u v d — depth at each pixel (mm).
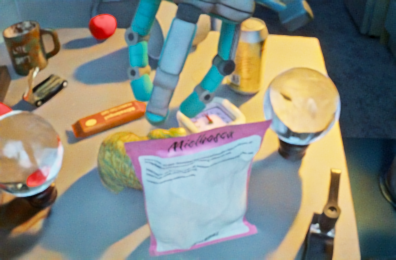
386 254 753
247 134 294
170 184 296
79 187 440
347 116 1664
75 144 508
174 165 283
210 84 394
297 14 273
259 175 443
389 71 1993
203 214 321
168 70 301
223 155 293
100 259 354
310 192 414
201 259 351
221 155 291
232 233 375
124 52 738
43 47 687
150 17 369
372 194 911
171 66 299
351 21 2624
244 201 345
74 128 525
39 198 395
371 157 1029
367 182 949
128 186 396
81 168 468
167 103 330
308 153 469
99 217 400
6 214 402
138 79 390
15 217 399
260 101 573
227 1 295
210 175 302
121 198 424
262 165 457
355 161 1021
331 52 2206
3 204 416
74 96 612
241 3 295
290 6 280
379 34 2316
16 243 368
